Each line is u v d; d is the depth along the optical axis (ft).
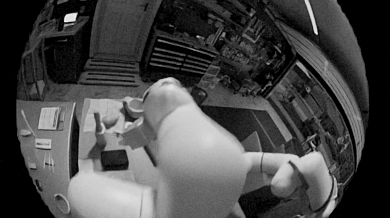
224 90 11.328
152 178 1.658
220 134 0.327
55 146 1.026
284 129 12.516
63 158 1.028
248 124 9.367
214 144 0.282
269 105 14.934
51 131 1.091
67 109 1.503
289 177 0.705
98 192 0.247
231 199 0.248
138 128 0.958
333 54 3.628
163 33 5.442
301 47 7.289
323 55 4.104
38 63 2.580
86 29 4.423
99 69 5.779
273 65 13.077
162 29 5.750
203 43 6.686
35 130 0.812
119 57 6.863
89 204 0.198
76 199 0.184
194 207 0.226
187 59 7.093
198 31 7.455
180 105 0.608
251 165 1.375
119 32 5.965
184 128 0.373
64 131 1.271
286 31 7.150
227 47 8.922
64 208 0.516
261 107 13.016
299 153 5.837
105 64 5.985
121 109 2.199
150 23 5.943
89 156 1.369
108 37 5.879
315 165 0.540
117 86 6.175
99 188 0.262
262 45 9.888
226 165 0.255
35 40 1.141
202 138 0.297
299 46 7.586
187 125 0.389
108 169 1.418
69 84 4.543
